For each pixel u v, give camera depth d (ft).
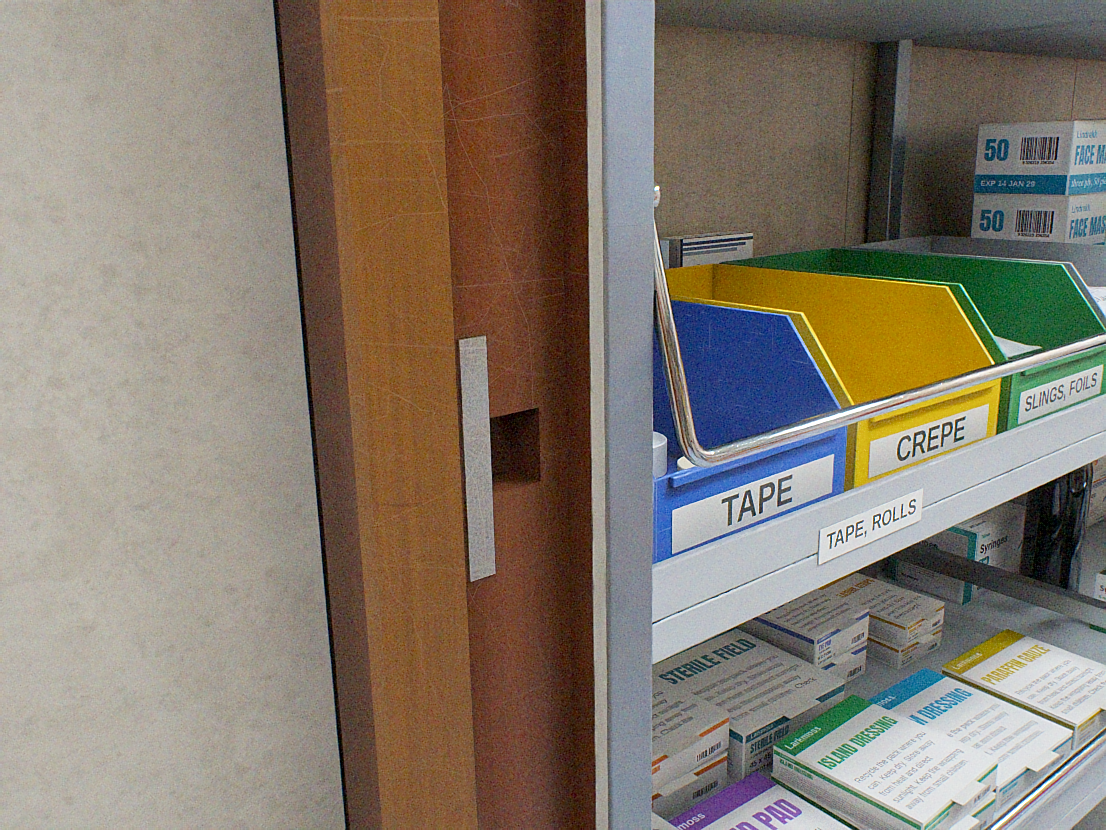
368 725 1.154
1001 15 3.282
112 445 1.036
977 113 4.719
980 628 4.318
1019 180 3.945
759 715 3.293
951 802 2.834
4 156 0.925
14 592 1.002
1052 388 2.688
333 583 1.159
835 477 2.124
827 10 3.062
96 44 0.956
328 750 1.277
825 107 3.999
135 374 1.037
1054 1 2.974
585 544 1.127
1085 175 3.876
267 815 1.237
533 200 1.027
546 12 0.993
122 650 1.083
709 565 1.734
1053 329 3.005
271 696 1.210
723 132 3.657
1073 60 5.208
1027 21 3.466
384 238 0.970
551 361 1.082
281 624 1.200
